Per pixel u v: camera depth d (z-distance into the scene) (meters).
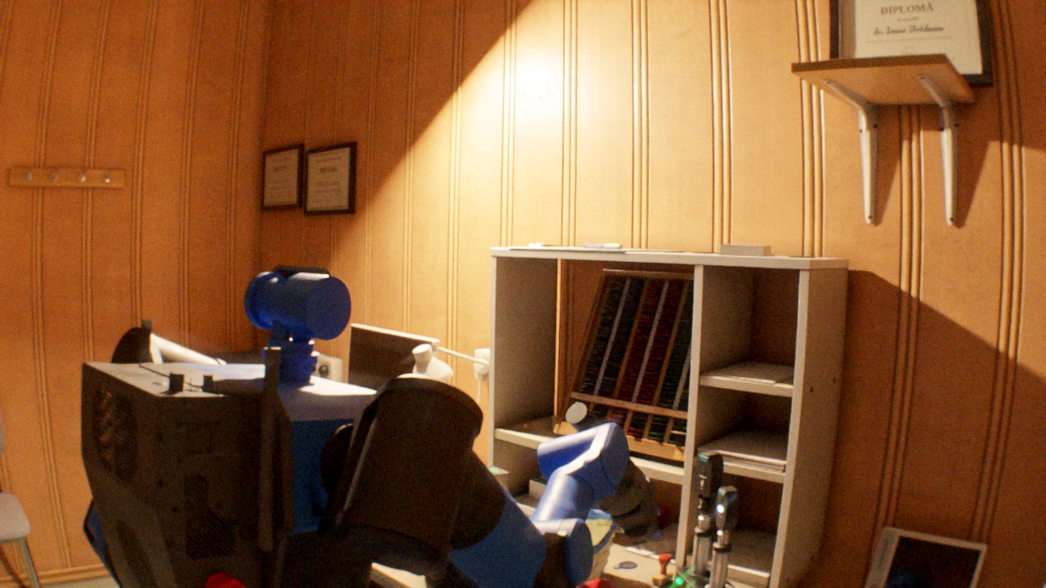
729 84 1.545
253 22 2.953
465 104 2.130
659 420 1.513
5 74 2.180
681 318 1.566
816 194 1.413
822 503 1.356
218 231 2.921
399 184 2.352
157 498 0.548
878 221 1.319
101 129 2.508
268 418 0.597
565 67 1.866
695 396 1.366
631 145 1.732
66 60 2.363
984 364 1.163
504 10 2.012
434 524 0.554
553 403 1.898
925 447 1.246
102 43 2.466
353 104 2.536
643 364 1.591
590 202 1.823
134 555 0.624
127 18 2.530
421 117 2.271
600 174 1.799
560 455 1.042
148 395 0.559
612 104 1.766
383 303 2.425
